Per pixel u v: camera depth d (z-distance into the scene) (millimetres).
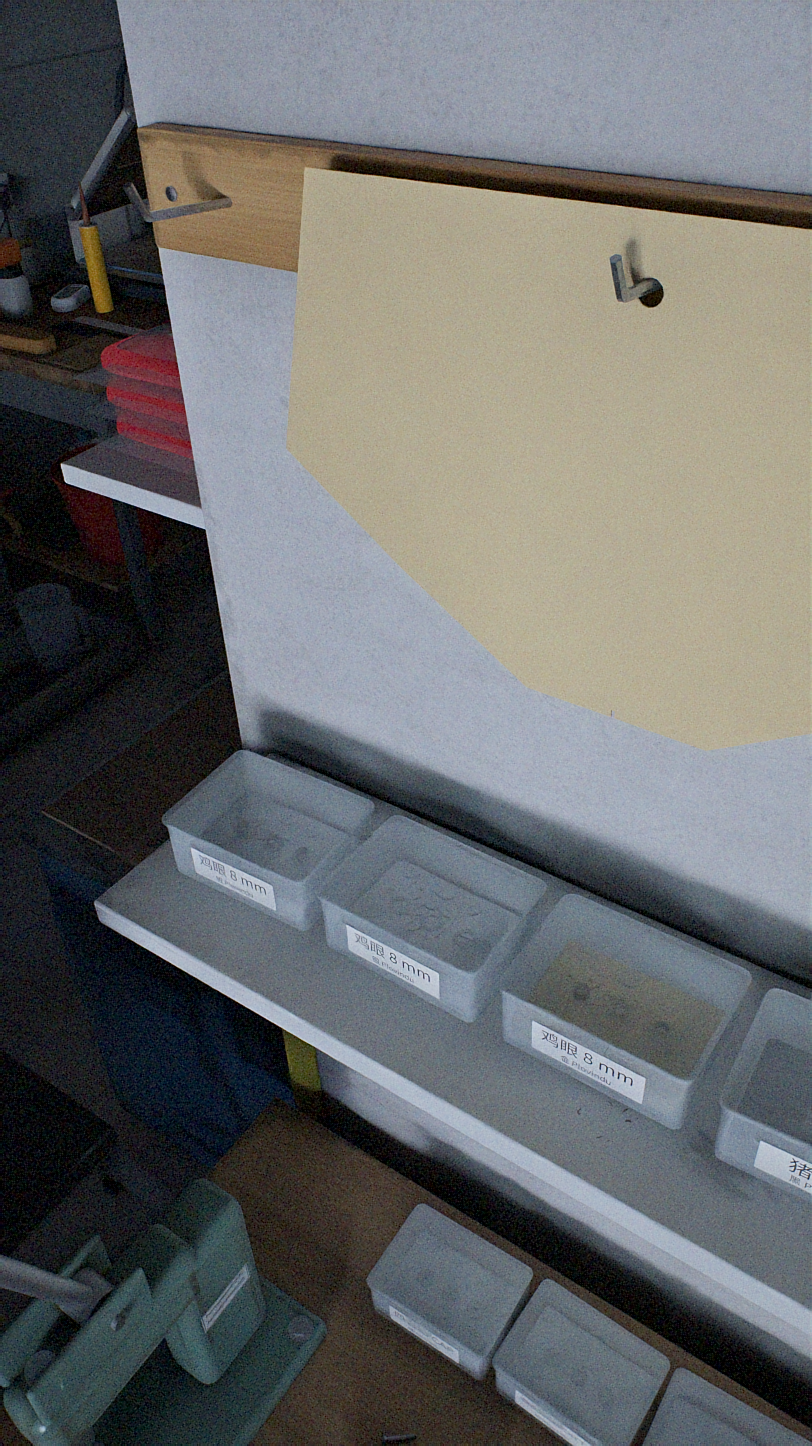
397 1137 1091
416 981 657
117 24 3208
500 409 517
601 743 662
